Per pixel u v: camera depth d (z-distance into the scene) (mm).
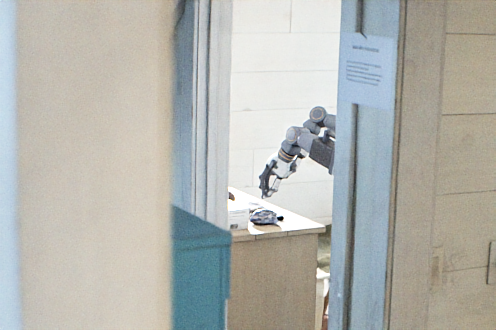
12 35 768
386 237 2502
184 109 3319
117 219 857
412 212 2508
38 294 839
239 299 3701
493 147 2740
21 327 840
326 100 5745
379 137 2469
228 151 3384
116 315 882
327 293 4944
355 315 2689
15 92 781
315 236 3793
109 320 879
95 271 860
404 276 2550
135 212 864
